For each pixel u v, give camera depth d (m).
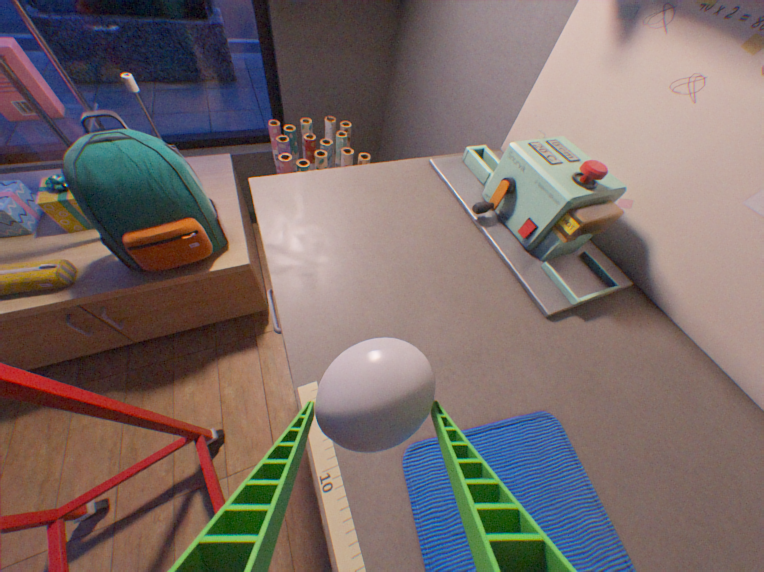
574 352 0.450
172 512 0.940
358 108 1.367
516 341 0.448
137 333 1.094
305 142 0.981
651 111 0.474
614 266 0.557
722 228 0.430
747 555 0.328
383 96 1.364
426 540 0.298
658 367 0.454
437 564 0.288
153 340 1.242
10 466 0.953
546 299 0.488
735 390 0.448
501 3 0.712
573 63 0.565
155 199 0.739
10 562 0.836
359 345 0.173
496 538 0.094
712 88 0.407
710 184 0.431
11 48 0.687
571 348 0.454
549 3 0.610
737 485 0.369
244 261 0.977
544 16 0.625
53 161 1.157
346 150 0.973
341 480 0.319
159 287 0.914
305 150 1.009
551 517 0.323
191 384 1.163
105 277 0.879
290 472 0.126
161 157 0.701
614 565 0.306
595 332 0.477
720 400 0.435
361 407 0.147
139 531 0.905
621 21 0.483
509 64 0.731
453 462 0.128
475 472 0.128
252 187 0.571
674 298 0.502
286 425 1.123
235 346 1.272
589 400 0.409
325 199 0.578
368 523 0.302
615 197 0.490
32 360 1.004
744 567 0.321
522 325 0.467
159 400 1.116
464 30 0.841
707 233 0.446
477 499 0.117
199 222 0.848
